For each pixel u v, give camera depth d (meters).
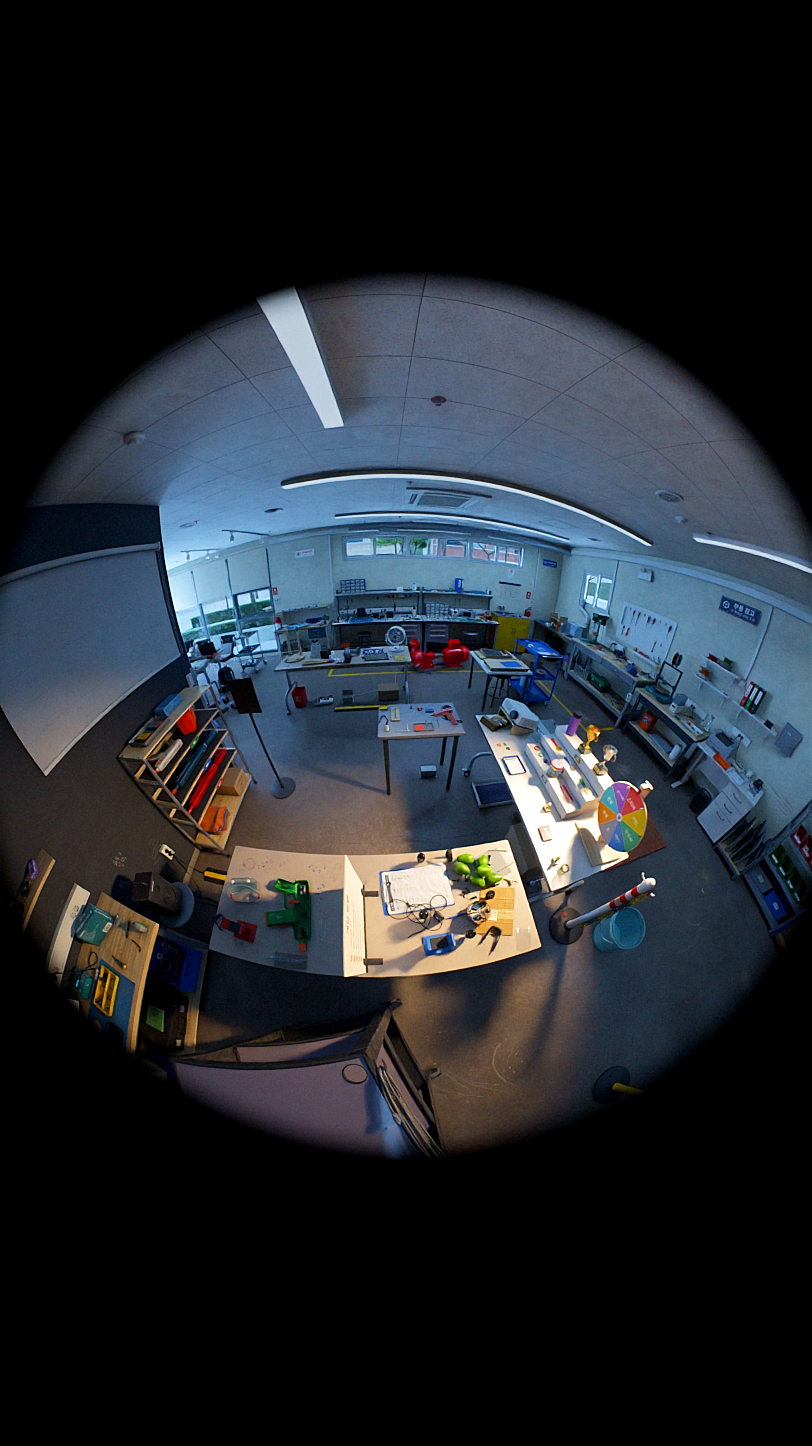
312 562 4.316
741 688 1.257
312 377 0.297
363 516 3.329
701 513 0.576
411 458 1.199
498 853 1.102
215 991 0.651
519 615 5.032
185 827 1.436
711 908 0.748
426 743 2.904
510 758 1.672
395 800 2.237
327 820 2.018
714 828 1.271
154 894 0.640
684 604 1.933
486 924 0.802
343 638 5.387
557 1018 0.619
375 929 0.798
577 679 4.089
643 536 1.627
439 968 0.655
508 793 2.247
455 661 4.603
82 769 0.587
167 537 1.592
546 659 5.263
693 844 1.350
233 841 1.698
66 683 0.490
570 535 3.007
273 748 2.755
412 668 4.612
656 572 2.263
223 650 3.921
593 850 1.013
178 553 2.545
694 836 1.417
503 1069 0.402
